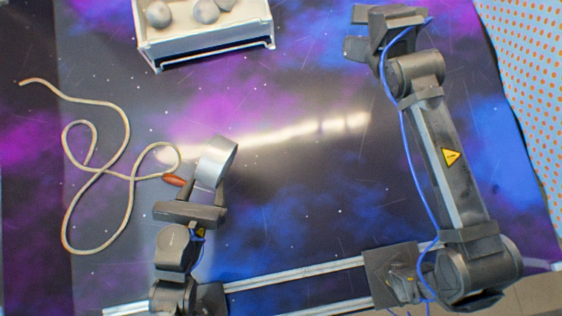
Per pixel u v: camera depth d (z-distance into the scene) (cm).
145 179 92.7
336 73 98.8
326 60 99.6
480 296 52.5
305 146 94.3
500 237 44.3
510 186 91.8
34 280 87.5
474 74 98.5
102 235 89.7
